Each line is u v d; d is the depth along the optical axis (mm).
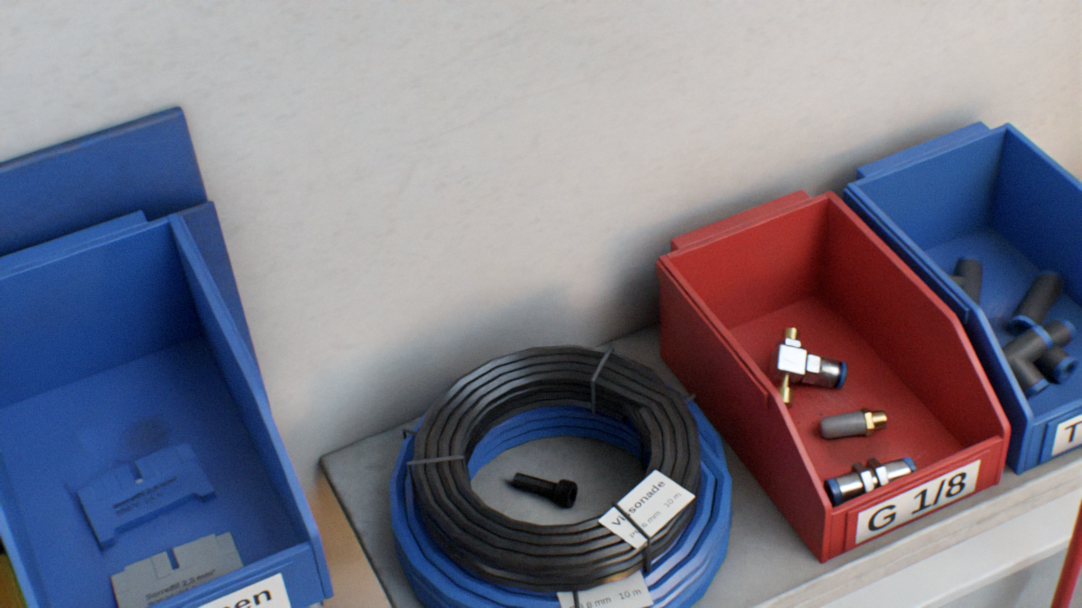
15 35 622
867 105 869
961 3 852
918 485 769
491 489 824
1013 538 1186
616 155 808
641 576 740
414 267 793
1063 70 926
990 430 789
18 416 698
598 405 811
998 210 924
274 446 604
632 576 740
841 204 851
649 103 795
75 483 671
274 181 722
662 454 762
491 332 848
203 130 688
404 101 726
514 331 855
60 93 646
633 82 782
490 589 740
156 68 659
